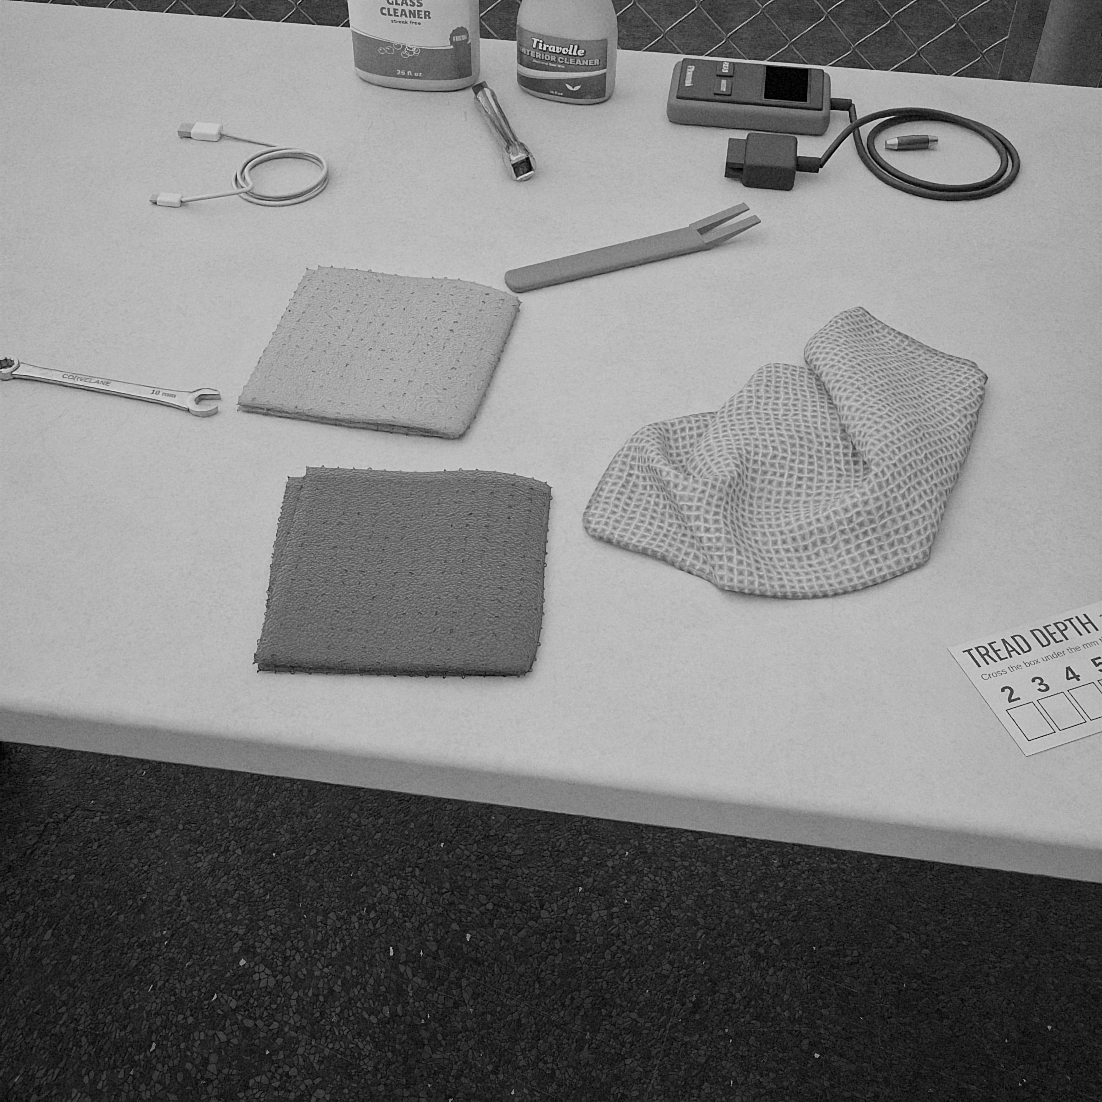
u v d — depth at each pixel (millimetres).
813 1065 1375
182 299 981
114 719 741
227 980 1429
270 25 1255
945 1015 1412
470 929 1470
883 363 905
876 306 984
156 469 864
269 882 1505
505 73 1201
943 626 785
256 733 733
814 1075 1369
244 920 1475
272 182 1083
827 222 1054
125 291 986
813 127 1128
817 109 1122
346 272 987
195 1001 1413
